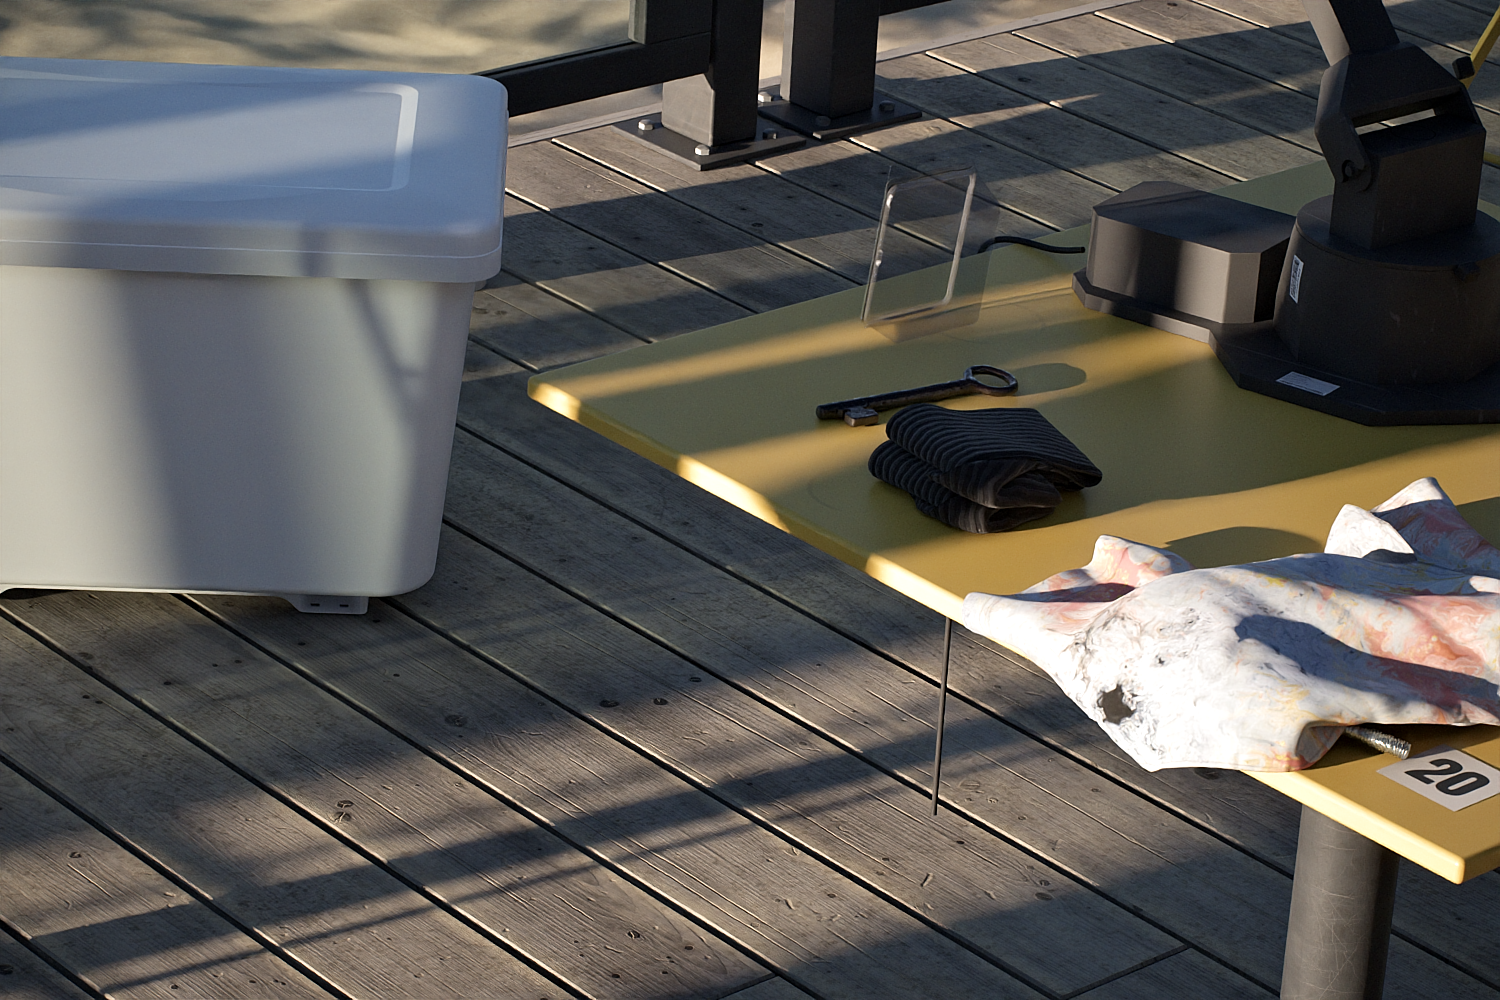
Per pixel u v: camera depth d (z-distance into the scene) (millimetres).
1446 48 5561
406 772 3671
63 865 3499
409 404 3789
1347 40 2581
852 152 5098
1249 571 2222
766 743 3752
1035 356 2613
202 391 3777
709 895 3509
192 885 3483
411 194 3739
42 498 3825
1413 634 2198
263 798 3617
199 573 3866
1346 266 2565
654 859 3558
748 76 5060
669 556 4080
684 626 3948
